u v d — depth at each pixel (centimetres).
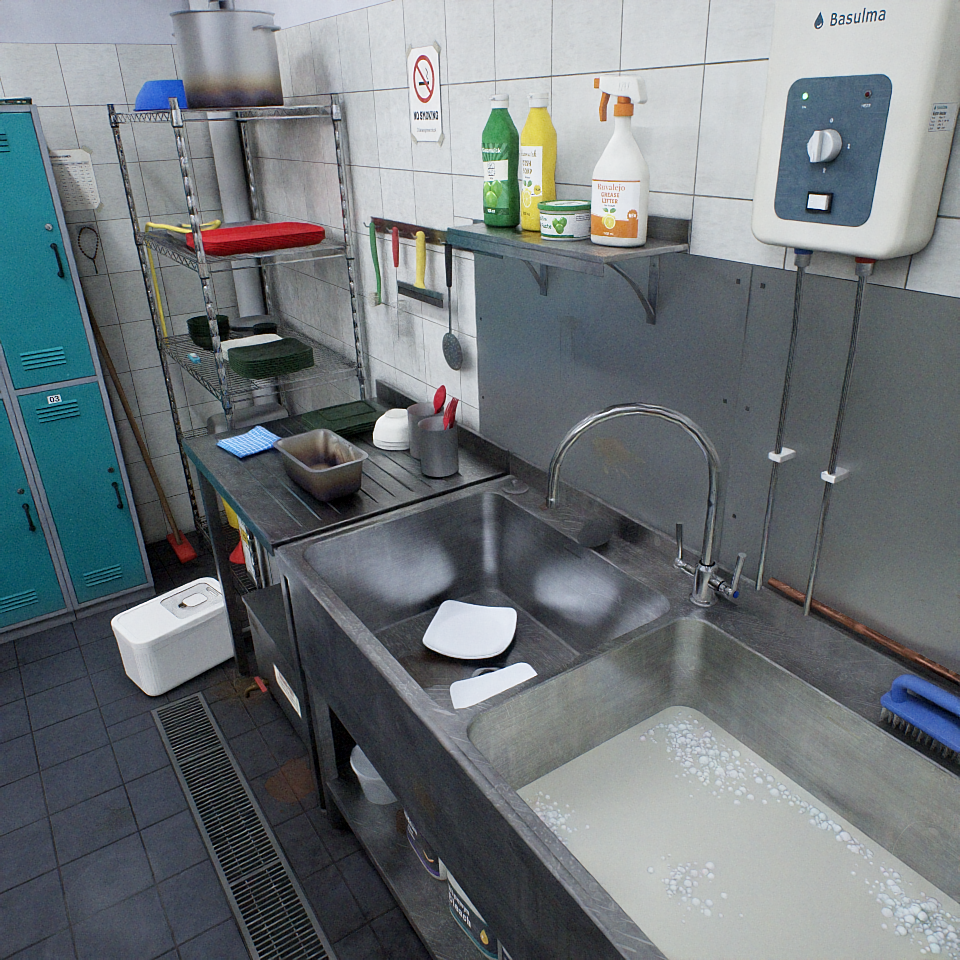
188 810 220.6
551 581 185.9
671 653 148.9
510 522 195.4
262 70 224.7
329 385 307.0
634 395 162.0
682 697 153.4
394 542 188.1
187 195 219.8
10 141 242.4
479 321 204.2
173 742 245.2
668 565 163.3
